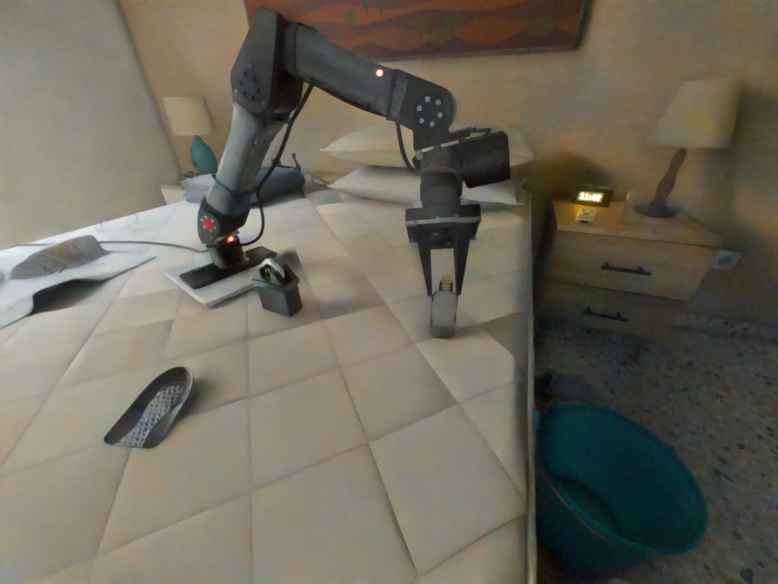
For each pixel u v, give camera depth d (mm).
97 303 555
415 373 400
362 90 389
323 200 1155
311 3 1252
